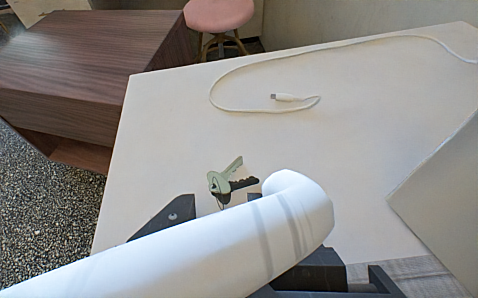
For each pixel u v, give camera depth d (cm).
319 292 9.4
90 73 66.4
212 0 104.9
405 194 18.0
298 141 25.8
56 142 110.9
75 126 73.3
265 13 144.5
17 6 132.4
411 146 23.6
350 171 22.7
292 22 104.4
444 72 29.7
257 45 164.3
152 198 23.7
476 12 34.7
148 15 87.8
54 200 104.2
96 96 58.8
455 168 13.9
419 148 23.3
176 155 26.9
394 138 24.5
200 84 34.8
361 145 24.4
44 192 107.7
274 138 26.6
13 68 74.7
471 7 35.2
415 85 28.9
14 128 91.8
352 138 25.2
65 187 107.9
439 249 16.7
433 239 16.9
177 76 37.0
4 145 132.3
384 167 22.5
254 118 29.0
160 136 29.1
